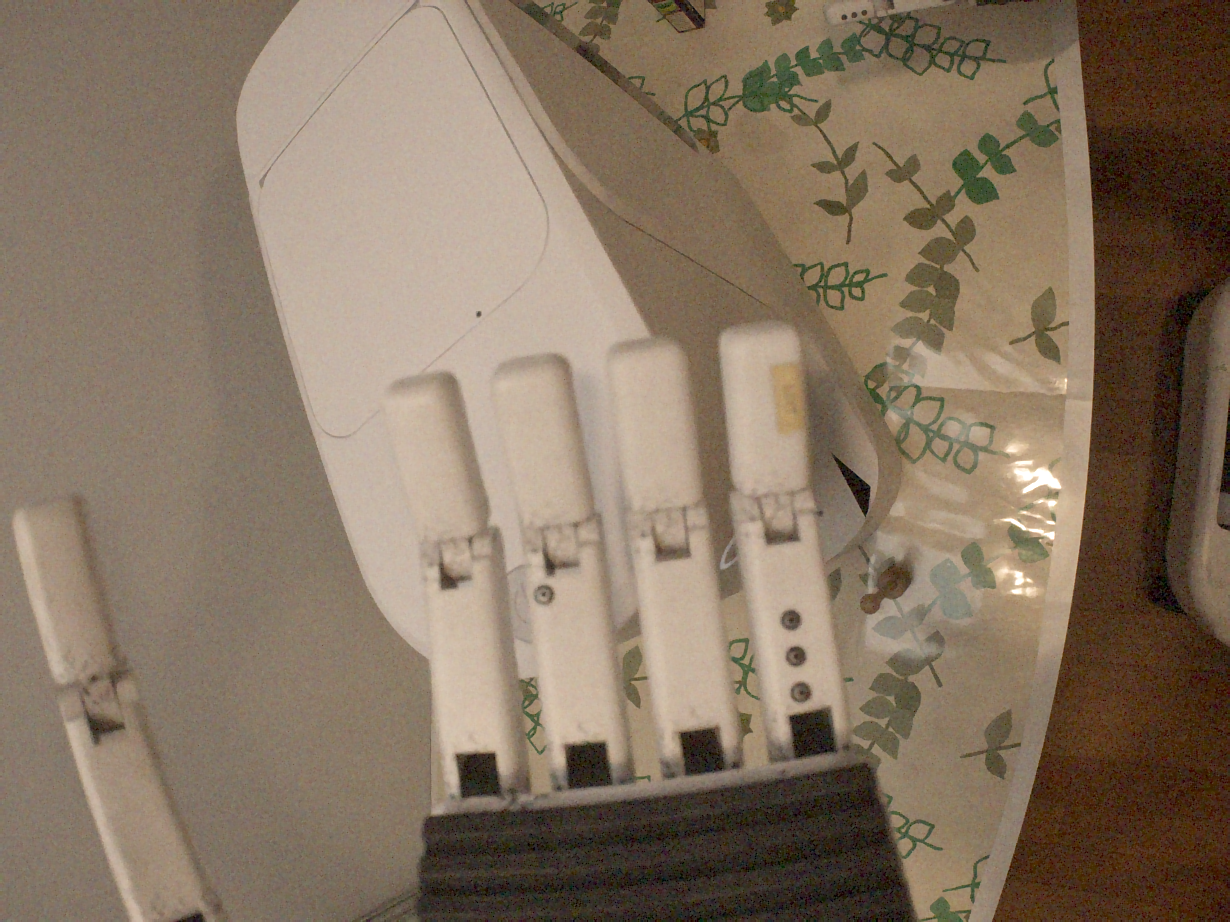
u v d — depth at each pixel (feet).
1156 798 3.250
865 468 1.377
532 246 0.700
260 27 1.553
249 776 1.771
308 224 0.887
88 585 0.313
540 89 0.771
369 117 0.831
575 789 0.400
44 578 0.297
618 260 0.689
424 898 0.317
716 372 0.756
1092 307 1.421
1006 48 1.474
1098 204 3.444
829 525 1.430
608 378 0.402
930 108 1.587
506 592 0.458
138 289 1.417
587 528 0.442
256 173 0.963
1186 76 3.128
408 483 0.418
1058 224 1.449
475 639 0.426
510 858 0.332
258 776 1.799
